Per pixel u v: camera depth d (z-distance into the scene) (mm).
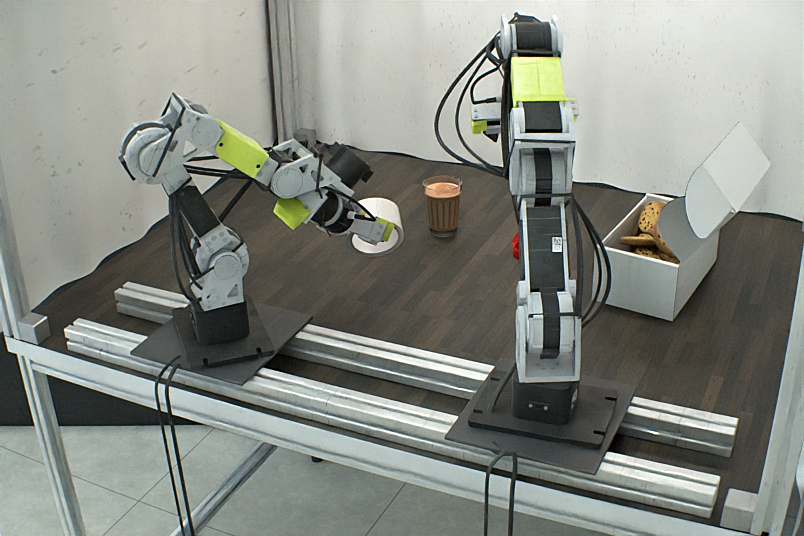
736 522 1241
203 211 1483
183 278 1874
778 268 1845
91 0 1777
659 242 1705
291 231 2030
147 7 1928
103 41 1825
